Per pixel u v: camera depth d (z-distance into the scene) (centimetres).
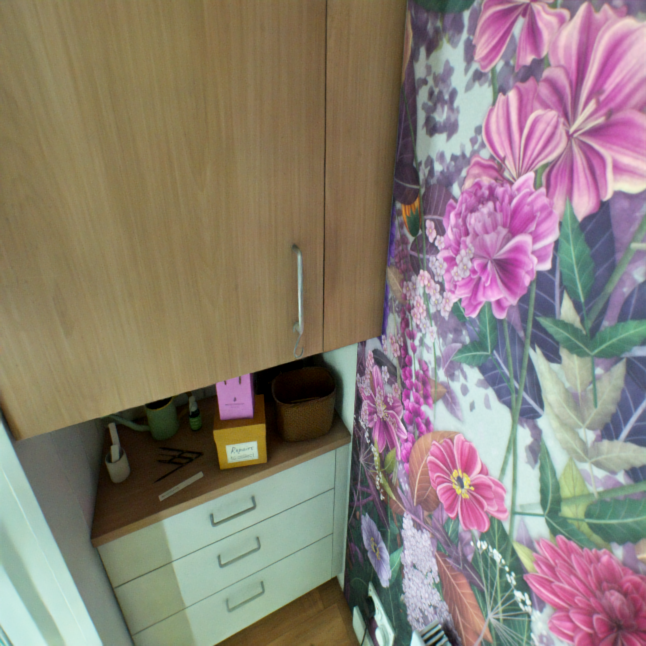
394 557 96.4
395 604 100.1
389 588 102.3
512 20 43.4
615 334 38.0
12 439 57.1
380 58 61.4
